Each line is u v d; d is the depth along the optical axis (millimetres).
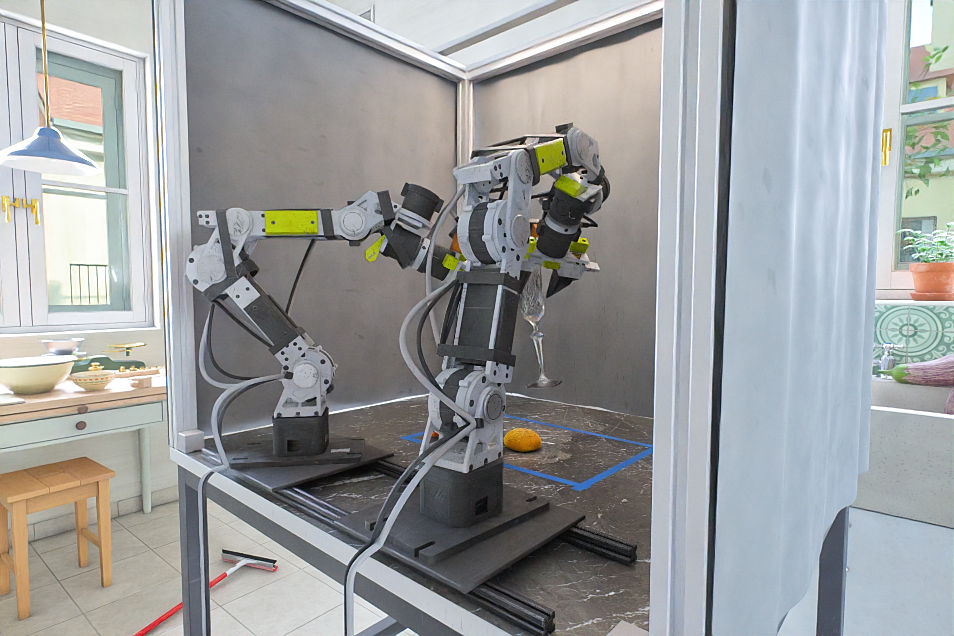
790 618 1222
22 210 2394
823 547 1027
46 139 2027
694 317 359
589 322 1425
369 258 907
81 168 2235
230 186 1142
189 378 1052
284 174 1244
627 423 1253
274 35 1211
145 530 2517
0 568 1971
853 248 744
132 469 2712
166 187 1012
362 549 566
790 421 497
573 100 1419
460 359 685
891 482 1081
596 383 1427
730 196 343
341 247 1364
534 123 1510
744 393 388
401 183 1506
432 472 639
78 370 2376
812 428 546
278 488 776
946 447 1022
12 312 2381
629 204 1330
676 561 385
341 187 1355
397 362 1522
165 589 2021
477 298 690
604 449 1047
